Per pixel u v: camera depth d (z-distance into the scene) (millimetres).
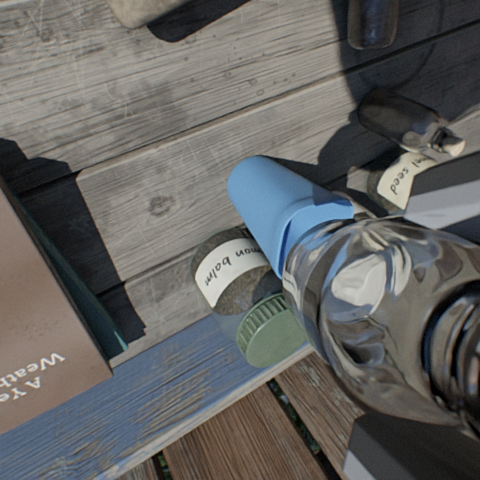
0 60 226
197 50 280
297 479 333
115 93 266
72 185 281
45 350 285
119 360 390
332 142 392
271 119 341
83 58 246
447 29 397
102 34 245
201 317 420
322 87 352
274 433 362
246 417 376
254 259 335
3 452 340
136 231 327
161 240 345
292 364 385
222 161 337
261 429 366
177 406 352
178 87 286
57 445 339
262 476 338
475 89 470
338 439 354
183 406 351
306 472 336
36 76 238
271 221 281
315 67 338
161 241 345
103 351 333
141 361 390
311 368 407
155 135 295
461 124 490
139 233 330
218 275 330
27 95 241
